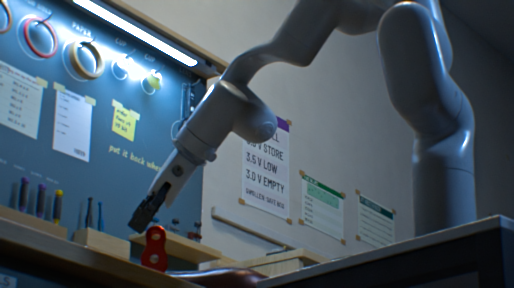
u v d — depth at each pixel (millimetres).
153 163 2588
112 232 2426
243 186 2877
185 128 1937
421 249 1420
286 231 2988
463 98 1659
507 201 4198
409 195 3589
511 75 4519
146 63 2651
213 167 2796
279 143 3056
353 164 3351
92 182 2412
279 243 2938
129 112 2561
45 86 2364
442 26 1737
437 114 1609
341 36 3472
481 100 4221
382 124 3553
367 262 1478
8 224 1445
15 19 2339
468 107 1676
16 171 2244
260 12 3133
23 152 2271
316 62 3315
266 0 3173
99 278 1593
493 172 4157
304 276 1558
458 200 1596
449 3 4125
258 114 1951
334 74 3383
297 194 3071
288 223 3004
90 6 2457
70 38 2461
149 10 2735
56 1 2452
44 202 2244
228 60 2955
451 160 1619
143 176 2549
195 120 1926
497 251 1322
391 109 3625
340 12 1917
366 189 3378
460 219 1585
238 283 1889
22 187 2212
